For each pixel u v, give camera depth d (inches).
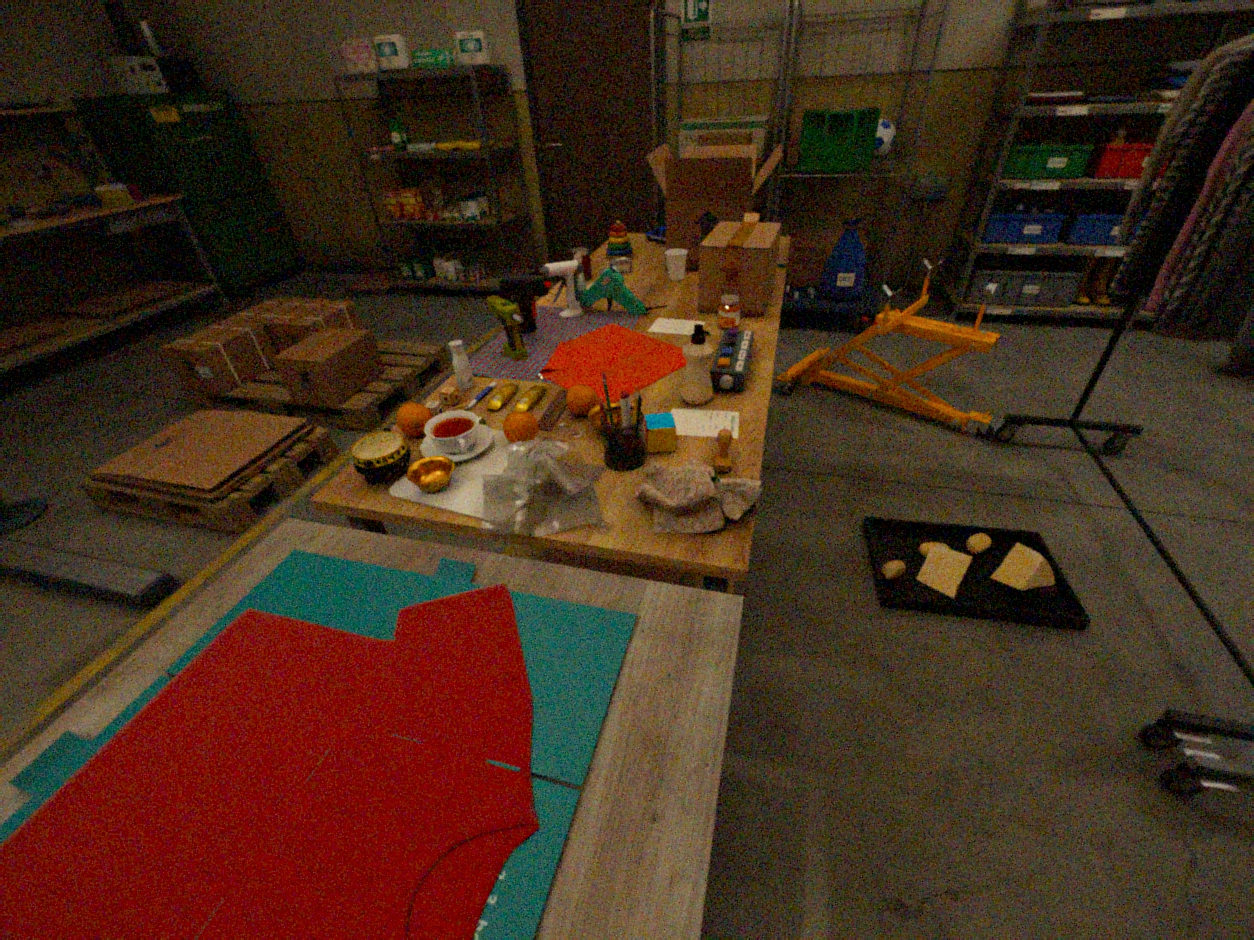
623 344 58.64
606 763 23.24
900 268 156.78
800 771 54.39
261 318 124.98
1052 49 122.70
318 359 104.53
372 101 167.96
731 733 57.80
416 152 153.39
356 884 19.74
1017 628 66.71
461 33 141.15
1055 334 134.79
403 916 18.90
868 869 47.56
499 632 28.46
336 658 27.60
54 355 153.19
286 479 94.64
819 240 142.98
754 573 75.84
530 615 29.48
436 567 33.09
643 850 20.59
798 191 152.15
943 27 101.66
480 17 147.70
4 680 67.18
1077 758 54.21
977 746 55.58
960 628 67.08
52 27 152.00
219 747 24.11
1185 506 82.88
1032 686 60.55
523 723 24.43
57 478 102.86
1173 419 102.12
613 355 56.50
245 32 165.84
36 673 67.80
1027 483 88.94
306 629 29.22
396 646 28.10
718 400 48.11
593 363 55.01
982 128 133.89
